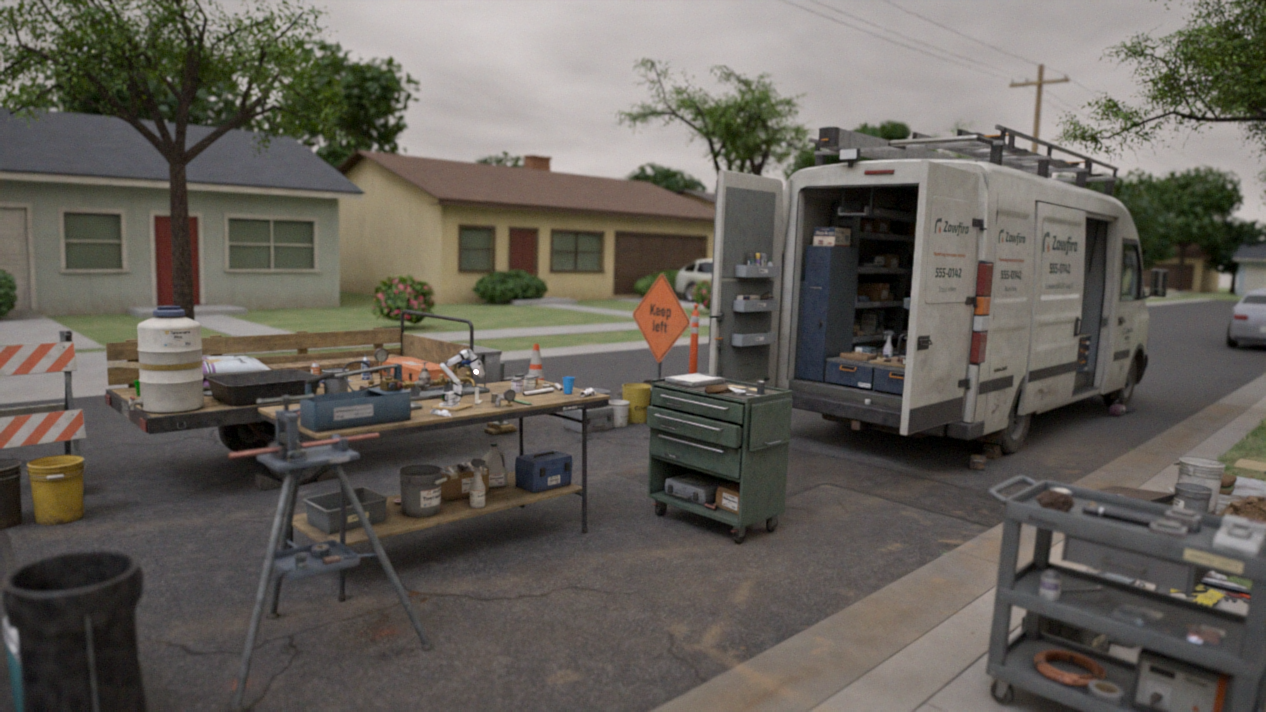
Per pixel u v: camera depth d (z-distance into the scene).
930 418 6.036
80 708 2.295
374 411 3.949
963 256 6.104
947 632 3.822
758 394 4.965
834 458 7.104
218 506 5.249
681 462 5.132
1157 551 2.702
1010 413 7.015
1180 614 2.946
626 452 7.072
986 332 6.416
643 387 8.446
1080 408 9.952
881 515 5.572
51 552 4.352
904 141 6.793
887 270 8.251
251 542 4.656
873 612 4.042
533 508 5.479
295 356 6.772
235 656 3.371
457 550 4.676
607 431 7.852
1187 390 11.730
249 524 4.946
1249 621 2.519
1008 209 6.566
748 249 7.194
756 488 4.909
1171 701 2.782
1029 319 7.051
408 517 4.404
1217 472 5.685
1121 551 2.791
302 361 6.820
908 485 6.329
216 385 5.526
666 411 5.131
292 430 3.169
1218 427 9.012
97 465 6.037
